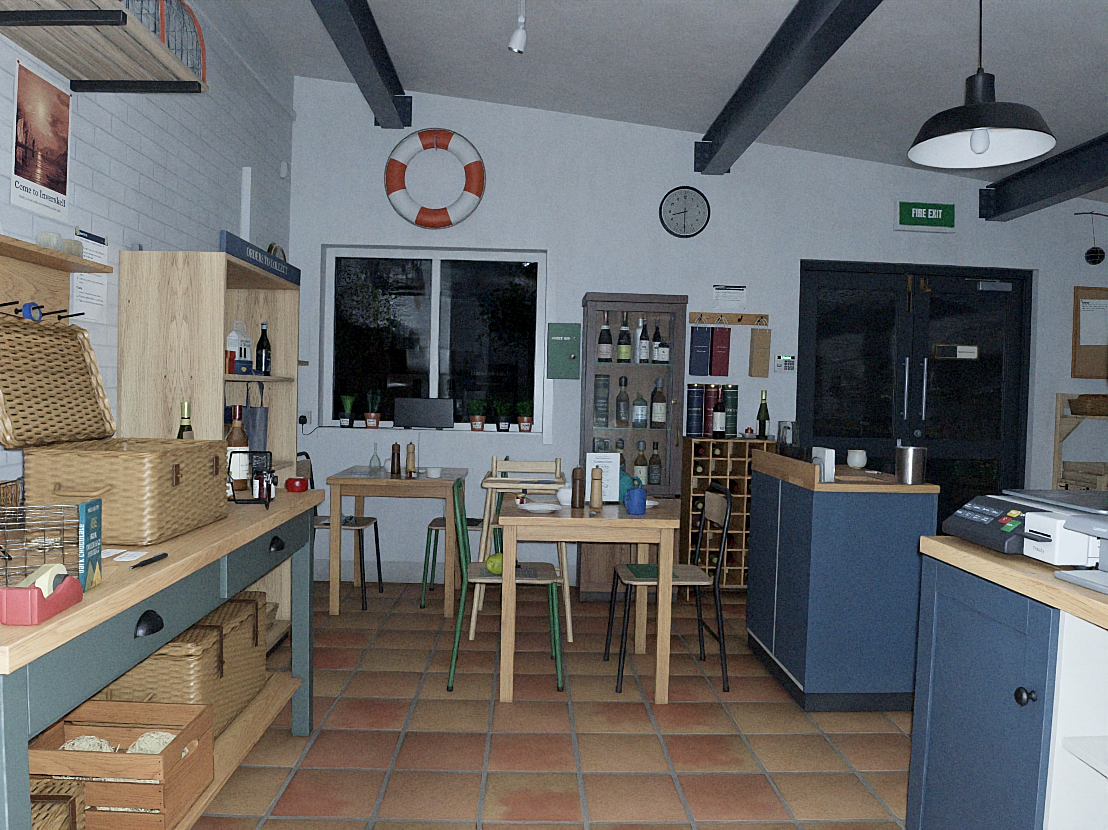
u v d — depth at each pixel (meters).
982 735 1.646
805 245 5.068
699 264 5.051
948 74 3.692
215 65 3.692
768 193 5.050
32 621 1.164
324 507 5.030
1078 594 1.358
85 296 2.656
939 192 5.083
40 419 1.920
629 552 4.703
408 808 2.321
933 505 3.093
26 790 1.154
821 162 5.053
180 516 1.905
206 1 3.549
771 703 3.197
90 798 1.718
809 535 3.104
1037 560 1.649
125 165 2.896
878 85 3.936
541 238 5.015
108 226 2.794
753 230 5.055
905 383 5.146
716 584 3.313
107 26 2.116
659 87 4.380
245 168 4.092
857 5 2.752
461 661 3.622
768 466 3.660
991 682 1.623
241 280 3.513
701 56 3.914
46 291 2.401
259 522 2.138
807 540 3.124
